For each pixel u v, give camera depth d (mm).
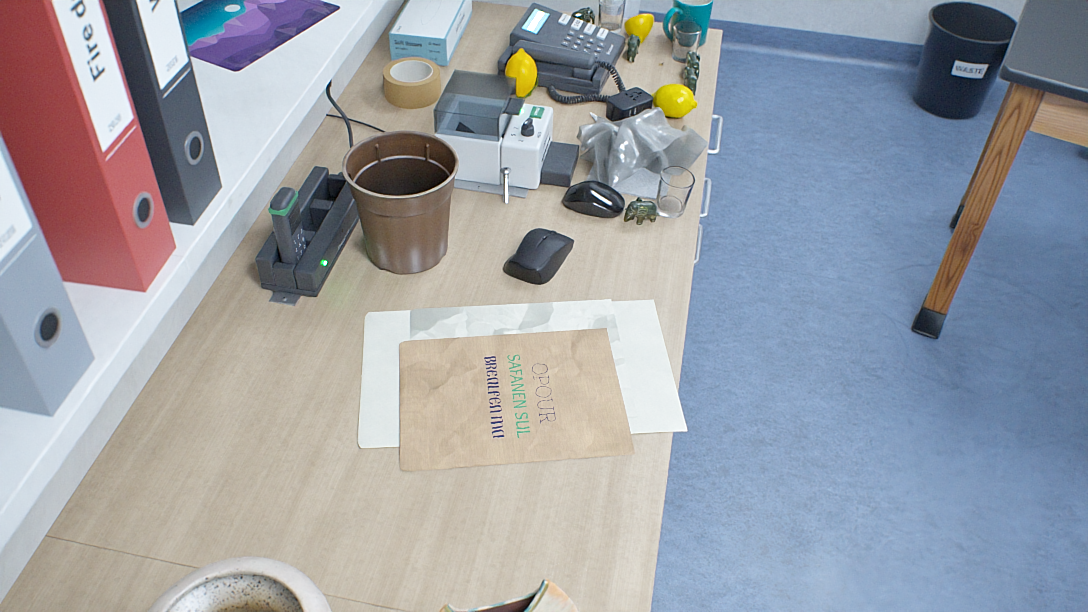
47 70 547
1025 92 1913
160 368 1243
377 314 1325
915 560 1921
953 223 2691
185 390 1217
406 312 1330
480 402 1212
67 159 592
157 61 636
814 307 2462
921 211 2775
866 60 3391
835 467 2088
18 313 536
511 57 1729
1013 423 2193
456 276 1391
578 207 1495
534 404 1212
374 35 1876
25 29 530
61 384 586
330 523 1079
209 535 1063
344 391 1224
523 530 1080
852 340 2377
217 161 784
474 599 1015
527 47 1763
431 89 1709
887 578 1889
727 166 2912
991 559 1926
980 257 2629
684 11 1853
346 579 1028
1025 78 1860
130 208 632
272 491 1108
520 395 1222
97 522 1070
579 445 1168
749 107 3165
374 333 1298
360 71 1809
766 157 2954
